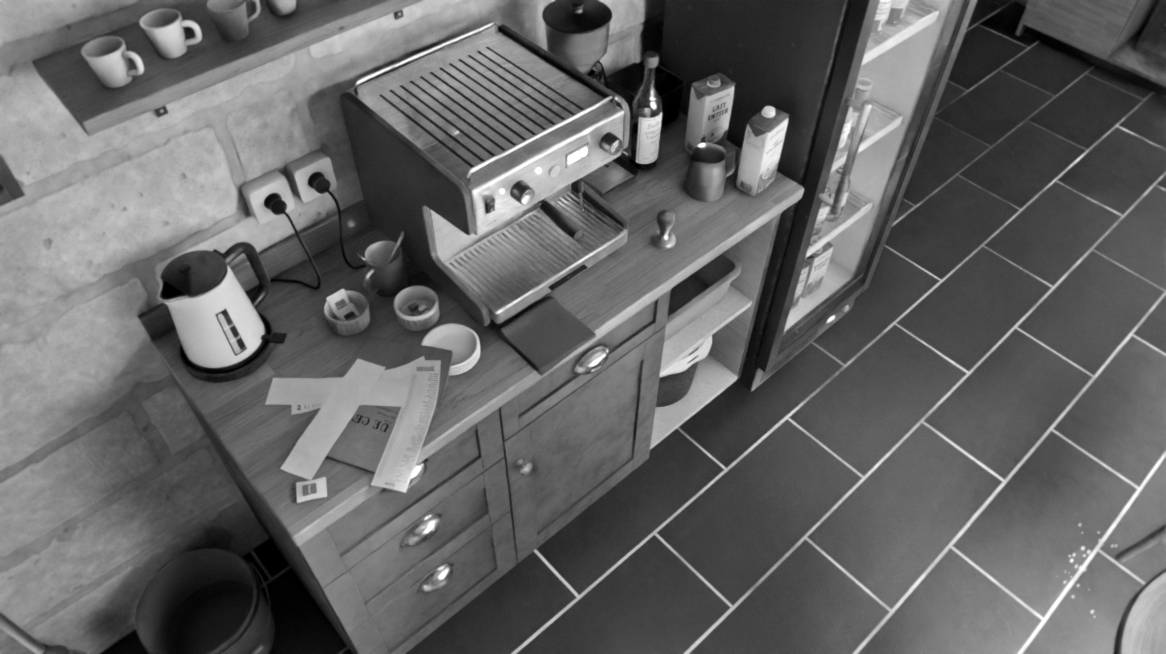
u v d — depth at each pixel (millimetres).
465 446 1696
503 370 1652
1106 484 2525
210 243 1676
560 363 1698
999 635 2217
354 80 1687
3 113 1268
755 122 1881
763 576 2325
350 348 1684
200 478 2047
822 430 2647
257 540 2351
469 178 1438
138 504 1953
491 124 1565
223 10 1238
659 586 2302
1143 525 2434
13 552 1780
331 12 1344
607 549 2372
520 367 1657
